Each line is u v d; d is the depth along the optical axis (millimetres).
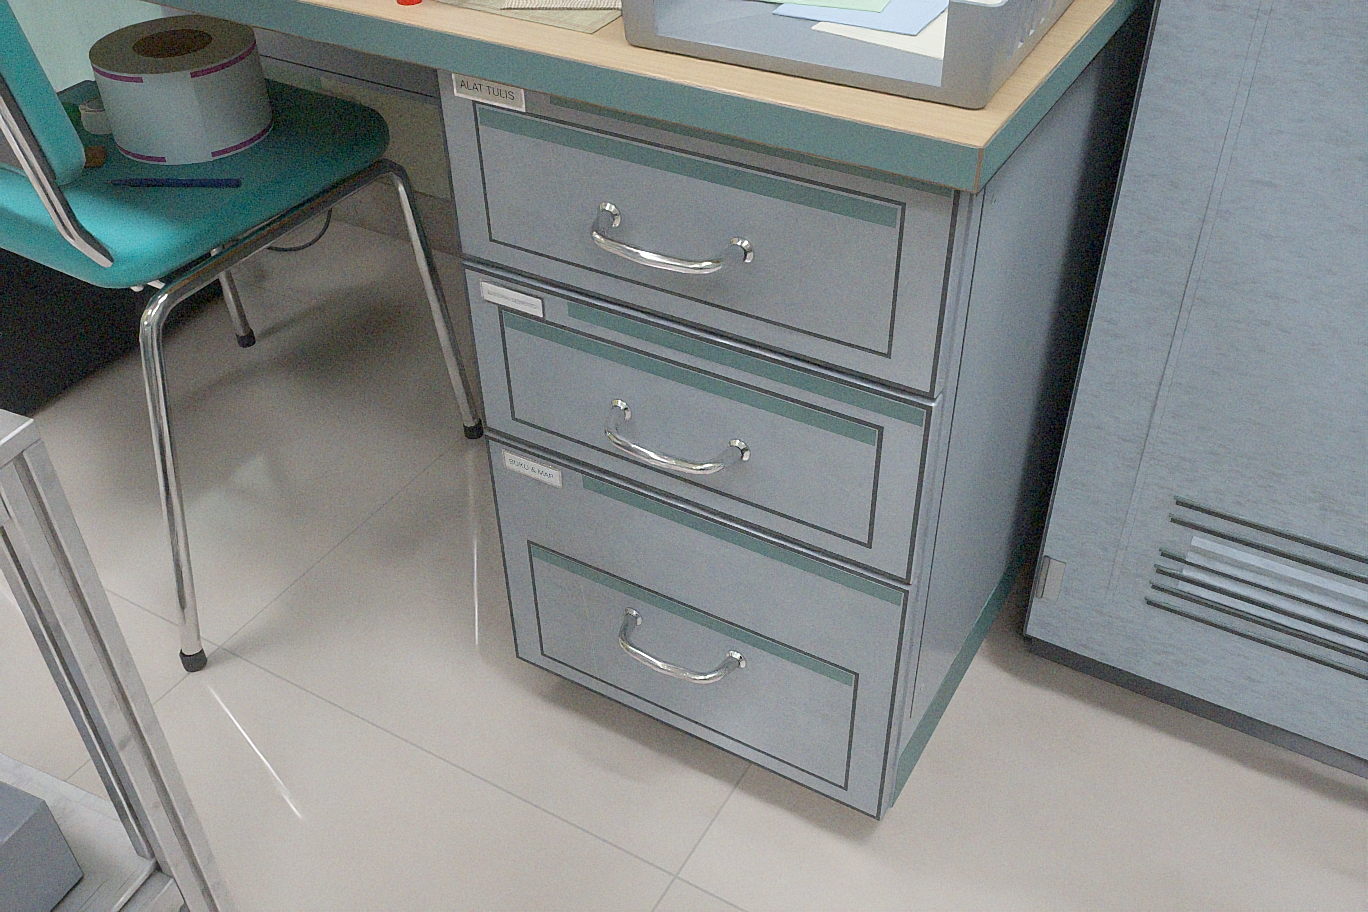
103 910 1037
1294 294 1000
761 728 1207
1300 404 1047
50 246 1257
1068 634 1311
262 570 1561
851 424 943
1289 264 989
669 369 1007
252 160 1383
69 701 953
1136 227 1035
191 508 1654
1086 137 1051
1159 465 1147
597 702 1391
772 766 1231
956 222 808
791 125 792
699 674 1146
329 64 1959
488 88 941
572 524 1182
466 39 886
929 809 1277
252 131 1406
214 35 1398
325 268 2124
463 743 1351
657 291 969
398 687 1412
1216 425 1096
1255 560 1148
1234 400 1075
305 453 1739
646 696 1275
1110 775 1305
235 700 1402
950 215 807
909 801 1285
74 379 1861
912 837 1252
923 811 1275
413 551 1584
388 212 2173
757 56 819
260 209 1333
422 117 2020
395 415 1803
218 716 1384
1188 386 1090
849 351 907
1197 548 1175
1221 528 1150
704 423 1021
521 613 1307
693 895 1206
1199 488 1139
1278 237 982
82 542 883
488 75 894
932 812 1274
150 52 1406
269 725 1374
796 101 788
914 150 759
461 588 1532
